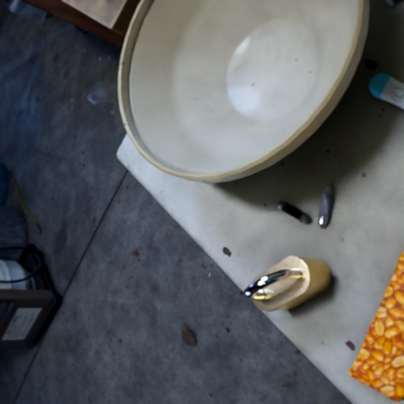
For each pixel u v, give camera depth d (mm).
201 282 1463
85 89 2124
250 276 358
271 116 360
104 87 2013
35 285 2064
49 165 2244
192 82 397
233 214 378
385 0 310
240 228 371
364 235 300
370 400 276
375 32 313
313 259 306
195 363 1428
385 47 306
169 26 389
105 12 652
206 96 393
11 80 2809
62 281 2010
